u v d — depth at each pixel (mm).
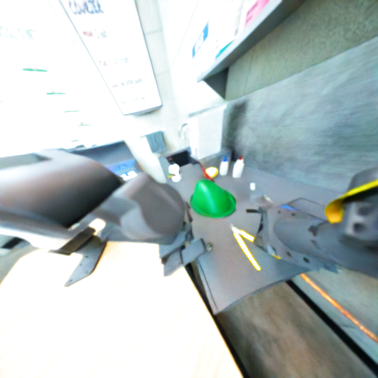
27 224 90
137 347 253
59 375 270
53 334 313
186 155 1411
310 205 404
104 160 1706
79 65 1257
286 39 447
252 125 584
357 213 111
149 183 90
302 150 456
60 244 327
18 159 116
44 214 90
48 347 301
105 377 247
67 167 109
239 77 604
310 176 466
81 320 310
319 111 403
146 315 275
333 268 192
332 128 393
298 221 182
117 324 282
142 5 1218
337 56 368
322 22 390
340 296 625
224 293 278
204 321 247
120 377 241
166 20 1164
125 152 1720
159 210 87
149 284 311
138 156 1821
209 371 219
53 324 326
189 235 163
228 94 684
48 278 421
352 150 382
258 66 524
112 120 1492
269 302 843
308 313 808
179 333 246
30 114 1353
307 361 724
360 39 353
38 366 289
